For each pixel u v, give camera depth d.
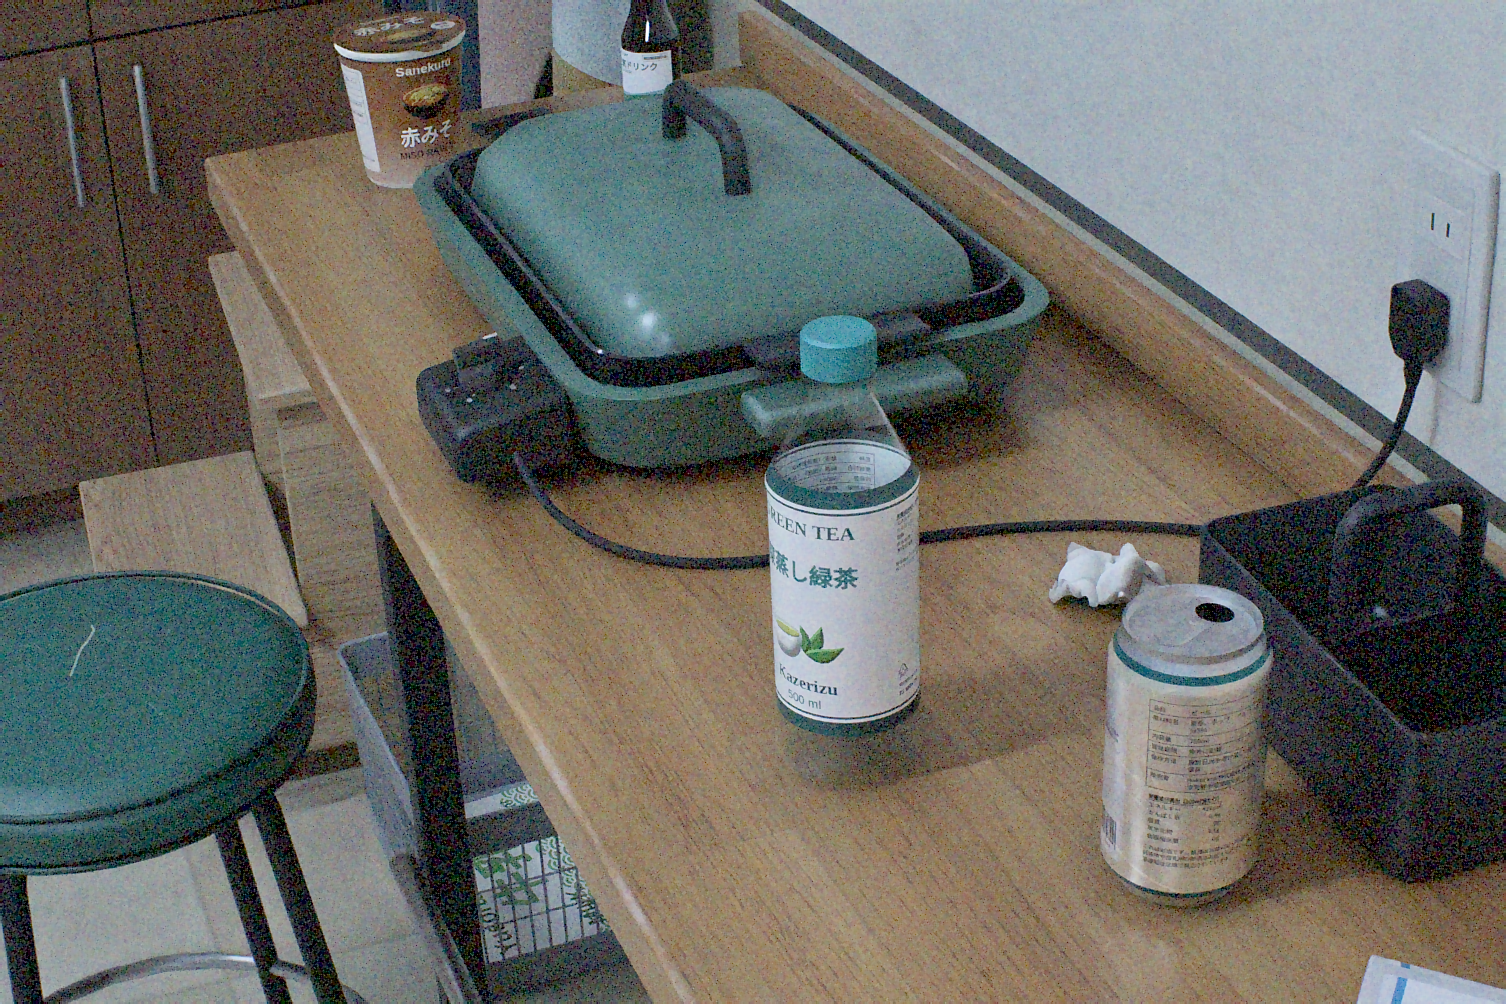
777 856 1.041
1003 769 1.090
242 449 3.265
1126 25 1.426
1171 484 1.320
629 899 1.020
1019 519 1.293
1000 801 1.069
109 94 2.990
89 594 1.785
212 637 1.723
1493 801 0.988
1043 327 1.507
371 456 1.395
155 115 3.025
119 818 1.557
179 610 1.759
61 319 3.092
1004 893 1.010
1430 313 1.160
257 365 2.479
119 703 1.649
